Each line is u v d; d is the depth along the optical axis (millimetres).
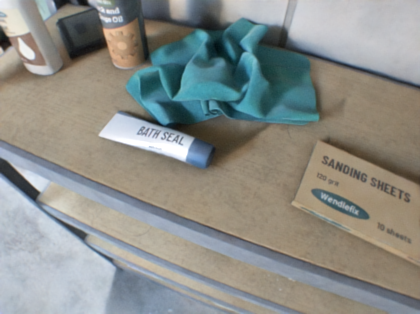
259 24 473
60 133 355
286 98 389
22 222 1490
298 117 359
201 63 396
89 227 628
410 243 265
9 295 1271
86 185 315
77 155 336
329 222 290
